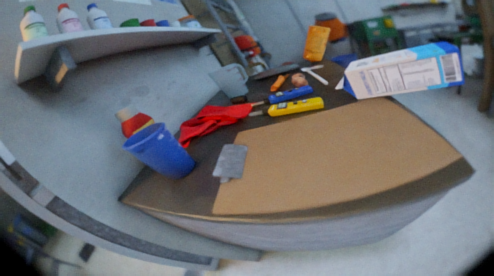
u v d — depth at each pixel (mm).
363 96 316
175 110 581
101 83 341
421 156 139
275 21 2926
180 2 845
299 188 183
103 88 345
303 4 2623
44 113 189
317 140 258
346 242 301
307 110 360
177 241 316
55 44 144
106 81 357
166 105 548
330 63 682
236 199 197
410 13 2167
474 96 809
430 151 137
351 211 126
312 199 160
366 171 164
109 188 264
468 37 627
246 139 342
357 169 174
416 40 2126
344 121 276
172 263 370
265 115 405
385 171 151
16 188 120
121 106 385
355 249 438
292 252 546
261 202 180
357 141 218
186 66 733
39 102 182
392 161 158
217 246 417
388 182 135
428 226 343
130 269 459
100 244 230
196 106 705
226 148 304
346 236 228
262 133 342
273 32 3071
